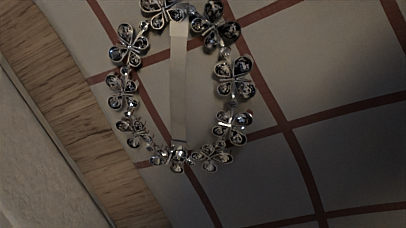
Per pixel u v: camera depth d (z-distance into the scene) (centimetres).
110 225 28.7
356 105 18.7
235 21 18.0
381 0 16.5
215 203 24.0
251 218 23.6
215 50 19.8
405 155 18.9
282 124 20.3
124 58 21.7
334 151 20.1
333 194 21.1
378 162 19.5
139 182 25.5
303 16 17.7
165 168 24.1
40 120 26.8
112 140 24.7
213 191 23.7
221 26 18.3
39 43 23.4
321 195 21.4
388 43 17.1
